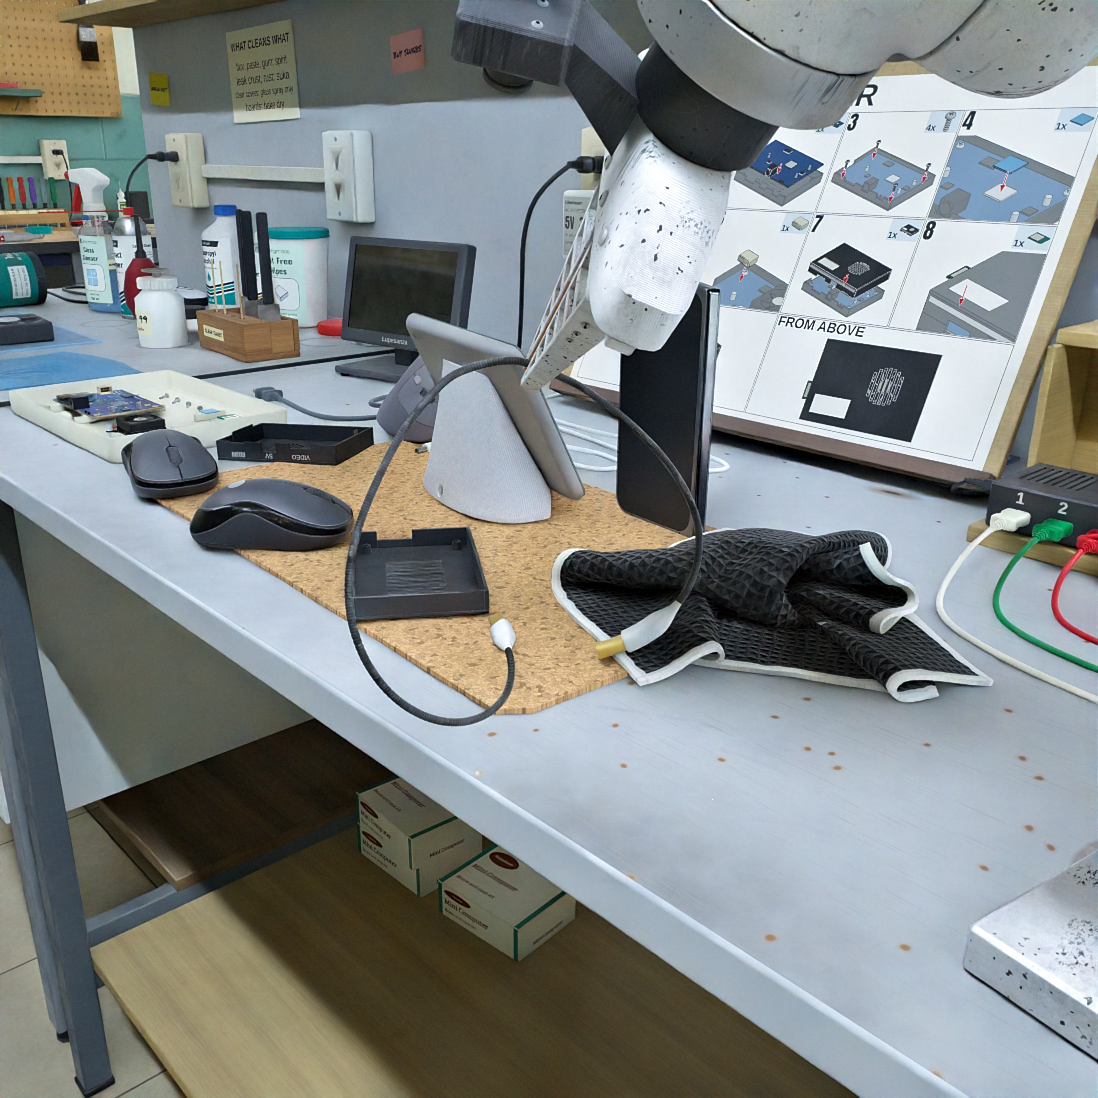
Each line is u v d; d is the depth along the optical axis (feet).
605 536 2.250
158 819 4.891
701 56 0.998
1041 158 2.533
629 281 1.095
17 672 3.467
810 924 1.139
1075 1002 0.971
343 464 2.751
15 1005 4.523
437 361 2.520
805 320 2.878
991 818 1.323
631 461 2.337
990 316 2.537
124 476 2.676
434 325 2.423
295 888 4.339
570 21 1.076
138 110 11.622
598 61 1.093
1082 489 2.159
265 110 5.309
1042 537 2.057
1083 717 1.563
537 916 3.974
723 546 1.865
